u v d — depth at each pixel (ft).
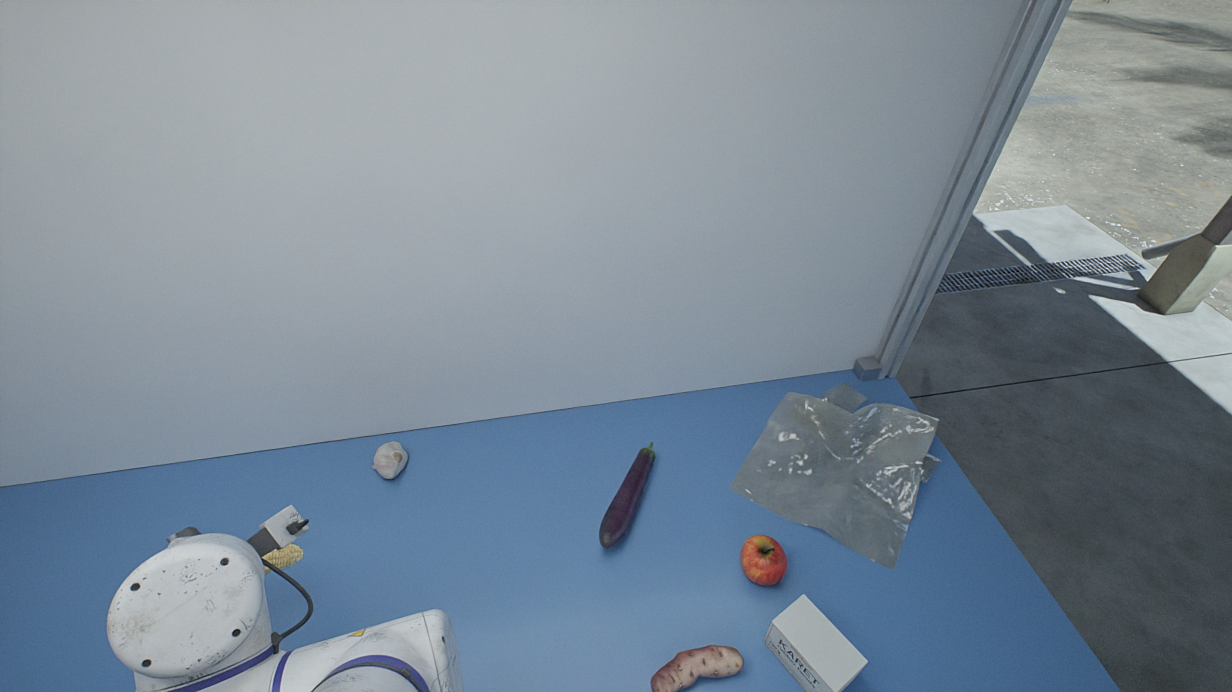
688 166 2.786
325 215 2.634
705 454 3.563
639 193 2.839
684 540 3.154
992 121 2.764
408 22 2.175
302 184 2.520
